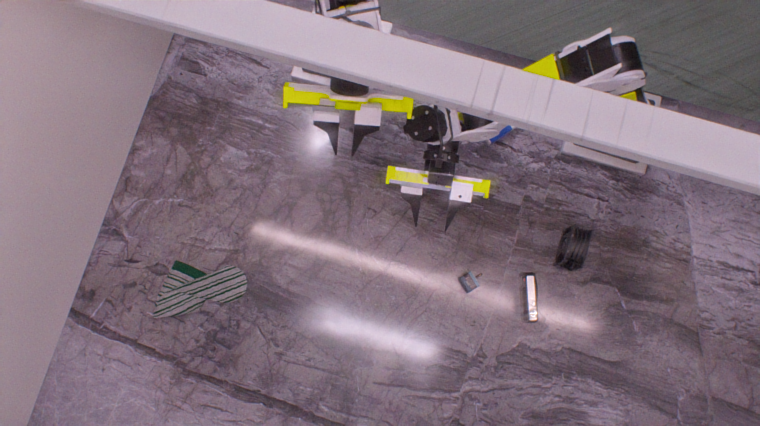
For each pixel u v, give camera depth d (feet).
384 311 4.074
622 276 4.110
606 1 7.574
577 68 2.957
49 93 3.222
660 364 4.005
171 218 4.192
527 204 4.201
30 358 3.765
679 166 1.323
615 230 4.166
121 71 3.874
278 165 4.257
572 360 4.012
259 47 1.367
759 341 4.029
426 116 3.375
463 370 4.003
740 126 4.297
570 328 4.049
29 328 3.662
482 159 4.260
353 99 2.803
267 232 4.172
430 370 4.004
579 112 1.335
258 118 4.319
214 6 1.384
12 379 3.632
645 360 4.010
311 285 4.106
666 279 4.105
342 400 3.971
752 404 3.956
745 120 4.305
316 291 4.099
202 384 3.992
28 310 3.598
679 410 3.952
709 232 4.162
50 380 4.000
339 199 4.212
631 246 4.146
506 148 4.273
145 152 4.277
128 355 4.027
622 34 7.494
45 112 3.234
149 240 4.165
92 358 4.024
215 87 4.362
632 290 4.093
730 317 4.058
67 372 4.008
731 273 4.111
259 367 4.011
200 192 4.224
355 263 4.132
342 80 2.732
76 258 3.978
